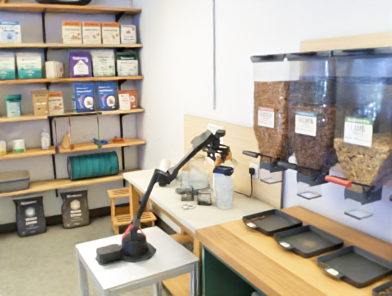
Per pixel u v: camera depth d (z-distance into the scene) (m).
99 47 3.674
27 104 3.589
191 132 2.915
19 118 3.304
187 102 2.975
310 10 1.725
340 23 1.581
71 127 3.827
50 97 3.504
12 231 3.701
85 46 3.491
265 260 1.371
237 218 1.934
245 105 2.277
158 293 2.213
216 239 1.556
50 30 3.575
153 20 3.432
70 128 3.483
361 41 1.473
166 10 3.155
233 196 2.281
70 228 3.784
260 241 1.529
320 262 1.295
